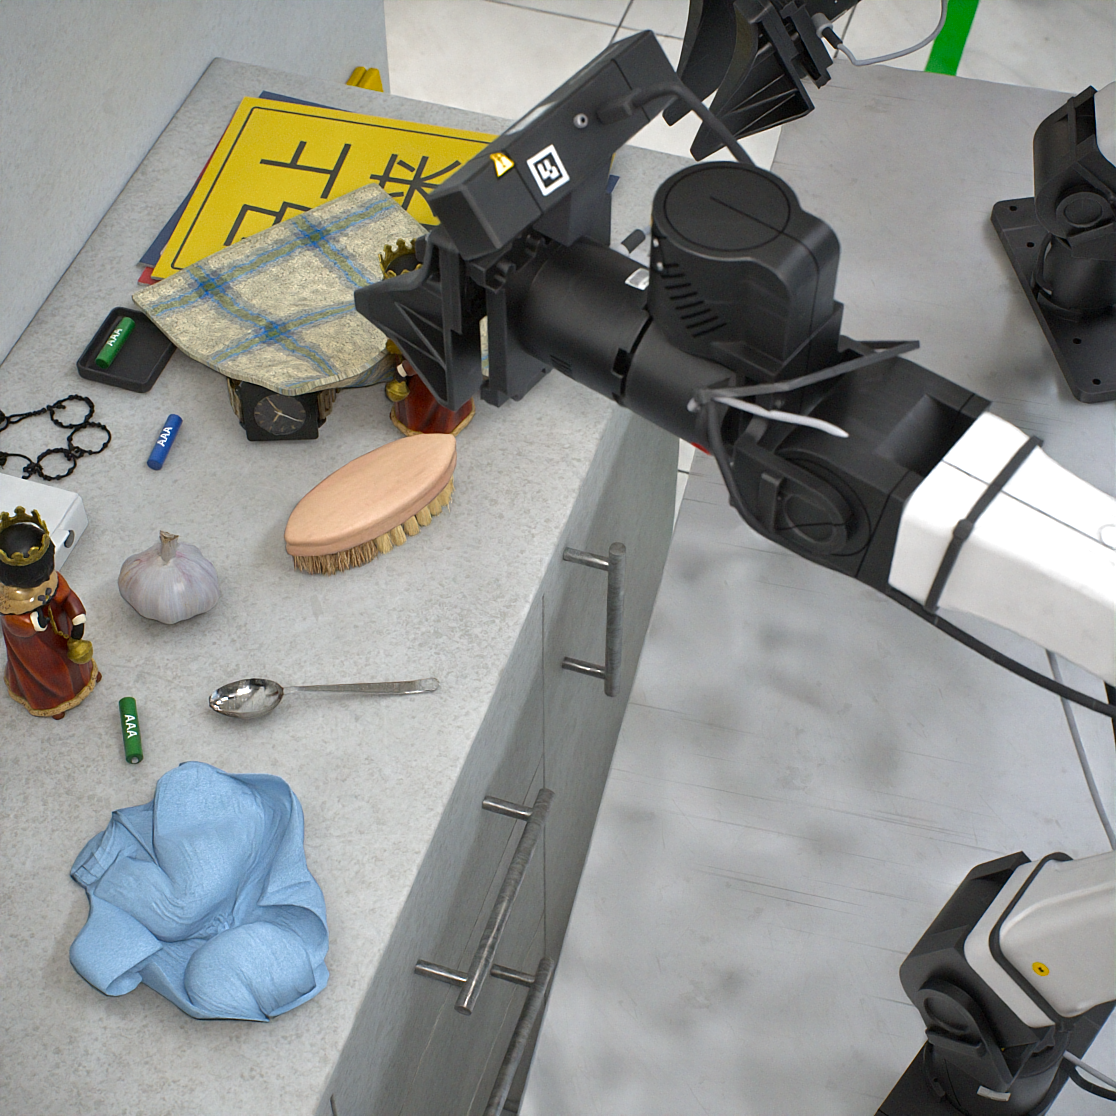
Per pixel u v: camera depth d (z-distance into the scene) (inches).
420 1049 53.74
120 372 55.88
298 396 53.14
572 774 66.32
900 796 47.21
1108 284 55.60
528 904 64.34
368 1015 47.10
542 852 64.46
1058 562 29.94
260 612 50.79
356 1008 44.05
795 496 31.65
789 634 50.14
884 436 31.29
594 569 60.99
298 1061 43.26
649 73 32.77
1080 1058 42.72
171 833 45.66
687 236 30.40
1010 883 38.46
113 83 58.78
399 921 45.67
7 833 46.76
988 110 62.85
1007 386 55.46
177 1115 42.49
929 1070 42.16
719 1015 43.72
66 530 51.34
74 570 51.61
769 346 31.11
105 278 58.33
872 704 48.84
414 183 60.42
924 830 46.64
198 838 44.72
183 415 54.98
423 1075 54.97
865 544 31.70
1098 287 55.63
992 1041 38.76
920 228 59.45
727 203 30.86
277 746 48.28
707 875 45.88
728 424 32.73
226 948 42.80
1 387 55.61
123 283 58.20
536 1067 42.96
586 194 32.50
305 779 47.70
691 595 50.90
